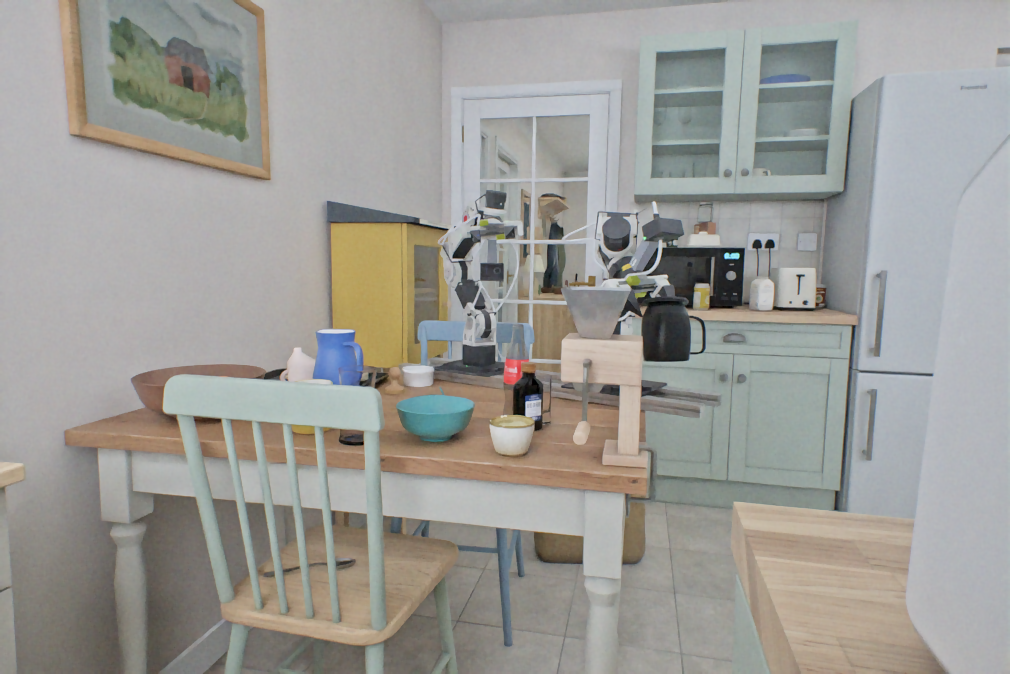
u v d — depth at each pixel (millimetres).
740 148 2834
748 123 2816
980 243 255
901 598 361
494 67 3347
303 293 2093
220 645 1726
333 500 1180
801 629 328
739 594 452
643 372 2786
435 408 1268
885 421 2534
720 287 2816
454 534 2511
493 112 3376
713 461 2756
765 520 466
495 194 1670
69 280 1248
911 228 2440
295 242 2034
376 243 2183
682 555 2363
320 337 1380
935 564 282
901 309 2478
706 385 2734
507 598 1783
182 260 1543
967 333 261
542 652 1763
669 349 1145
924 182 2414
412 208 3045
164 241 1484
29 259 1168
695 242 2888
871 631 328
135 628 1315
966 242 265
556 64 3277
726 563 2307
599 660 1091
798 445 2681
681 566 2277
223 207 1684
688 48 2836
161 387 1224
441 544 1433
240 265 1762
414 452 1107
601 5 3122
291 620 1131
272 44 1879
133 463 1267
